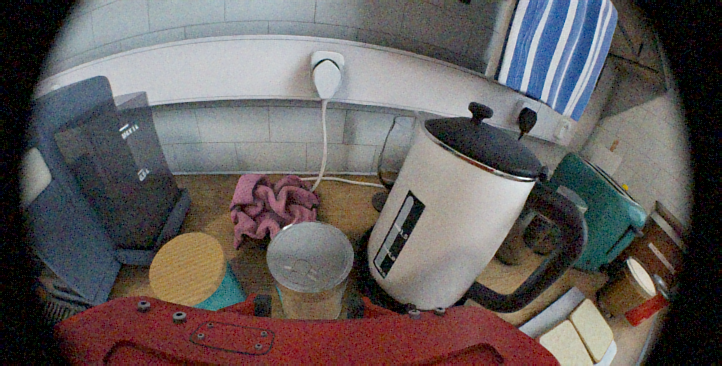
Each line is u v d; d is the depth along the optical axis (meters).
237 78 0.268
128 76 0.207
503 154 0.128
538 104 0.388
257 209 0.312
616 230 0.230
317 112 0.379
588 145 0.585
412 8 0.284
